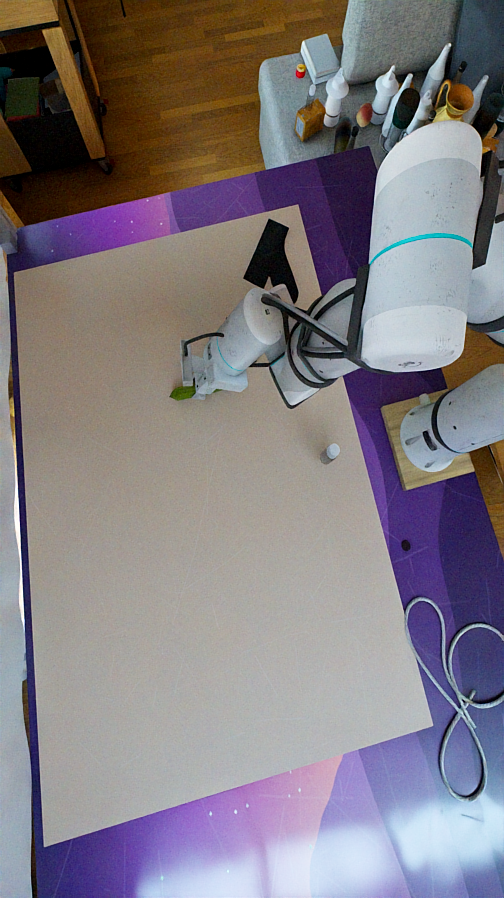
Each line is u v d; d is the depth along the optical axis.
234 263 0.989
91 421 0.898
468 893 0.689
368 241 1.001
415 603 0.800
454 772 0.731
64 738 0.751
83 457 0.878
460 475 0.859
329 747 0.741
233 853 0.707
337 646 0.782
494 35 1.521
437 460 0.802
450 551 0.822
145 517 0.846
